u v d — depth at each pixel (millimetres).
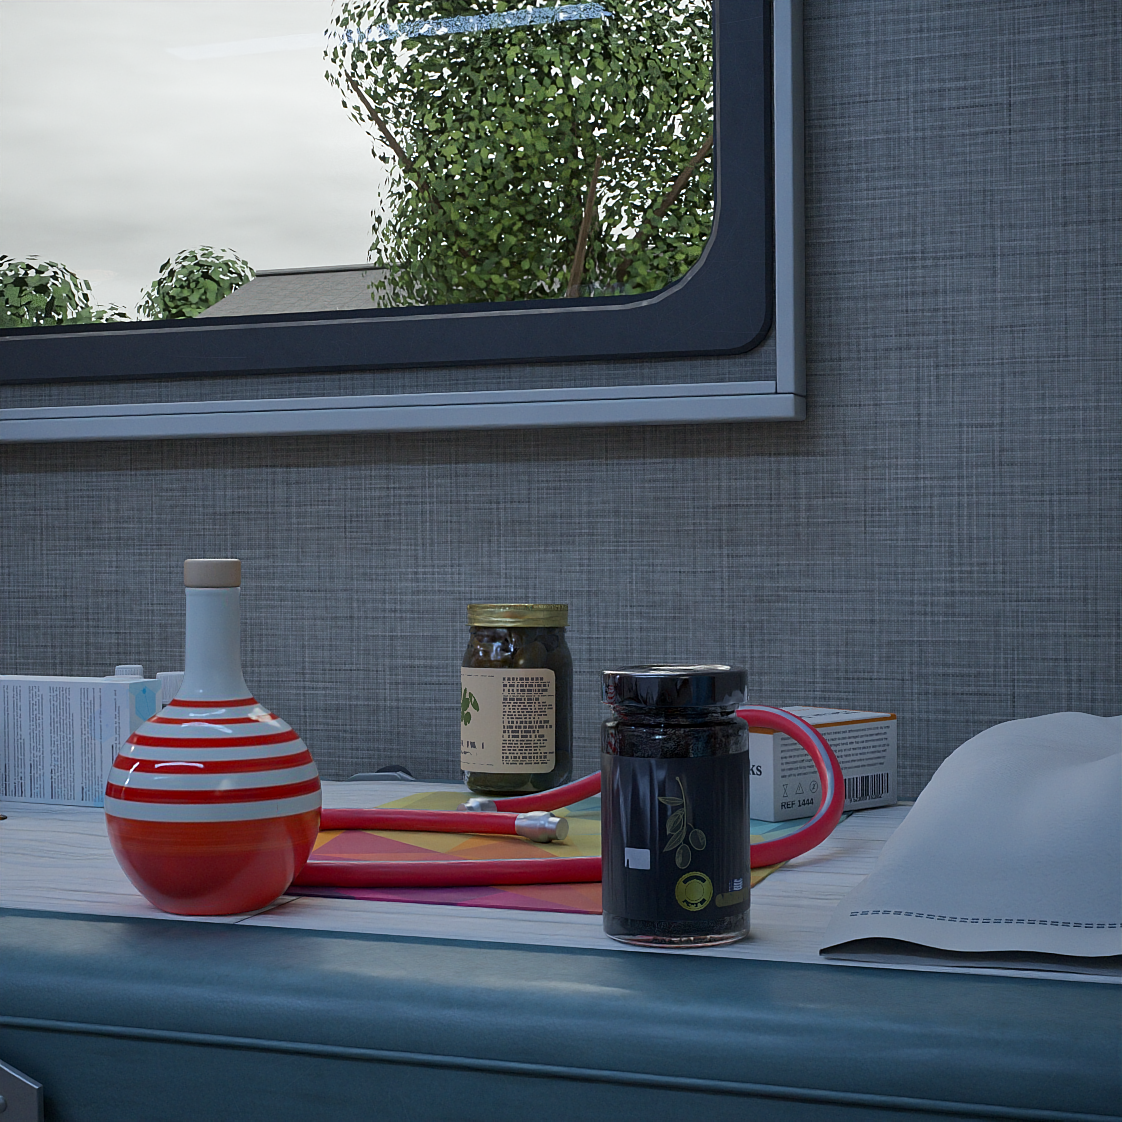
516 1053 785
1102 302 1375
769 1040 753
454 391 1546
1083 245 1379
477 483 1541
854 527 1438
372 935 895
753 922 903
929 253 1416
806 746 1155
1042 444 1391
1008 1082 719
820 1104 742
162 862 912
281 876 934
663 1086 763
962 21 1405
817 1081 742
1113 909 834
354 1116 810
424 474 1556
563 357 1506
